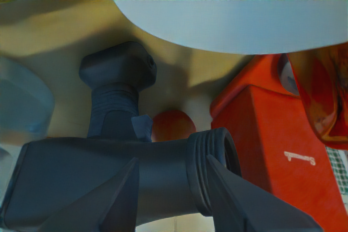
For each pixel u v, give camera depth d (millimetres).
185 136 396
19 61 348
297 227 81
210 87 391
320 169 315
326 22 132
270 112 333
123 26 300
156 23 169
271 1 160
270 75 335
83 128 494
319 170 314
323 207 286
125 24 298
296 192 282
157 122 410
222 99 381
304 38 140
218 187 124
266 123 319
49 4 277
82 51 332
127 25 299
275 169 287
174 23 170
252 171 303
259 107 329
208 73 365
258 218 86
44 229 84
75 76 372
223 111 395
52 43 322
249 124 328
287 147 312
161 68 358
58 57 341
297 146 320
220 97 385
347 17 123
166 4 171
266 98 344
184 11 172
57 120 470
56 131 504
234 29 169
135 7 169
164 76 371
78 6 279
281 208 92
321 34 133
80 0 273
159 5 171
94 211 94
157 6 170
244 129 335
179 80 378
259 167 293
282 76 310
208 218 599
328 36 129
